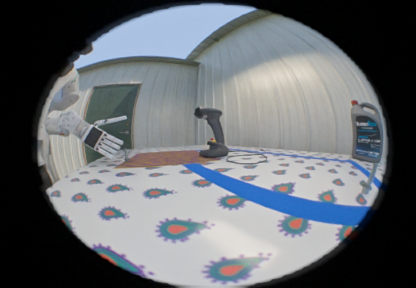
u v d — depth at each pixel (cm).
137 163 23.1
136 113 121.0
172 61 125.9
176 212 6.8
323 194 5.5
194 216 6.5
